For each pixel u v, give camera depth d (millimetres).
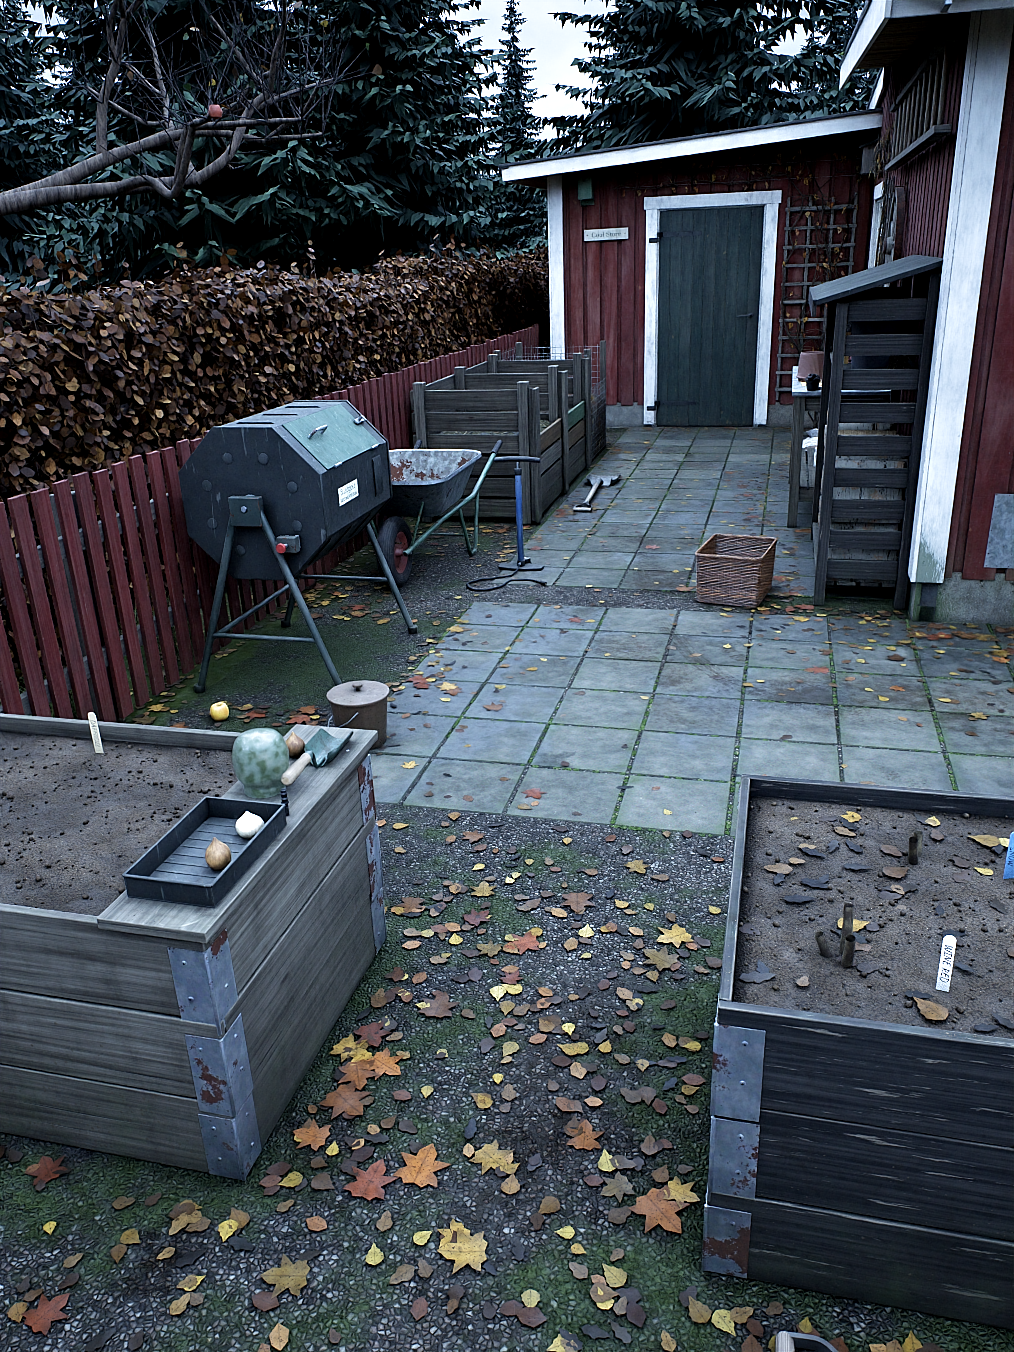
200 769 2572
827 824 2206
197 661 4569
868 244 9462
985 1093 1568
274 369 6386
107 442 4833
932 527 4724
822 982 1748
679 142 9095
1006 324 4364
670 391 10266
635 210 9747
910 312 4601
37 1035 2060
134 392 4991
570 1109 2205
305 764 2297
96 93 5910
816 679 4307
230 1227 1968
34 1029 2055
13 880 2133
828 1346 1686
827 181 9215
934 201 5021
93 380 4646
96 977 1960
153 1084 2028
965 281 4324
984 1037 1547
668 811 3348
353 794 2499
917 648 4582
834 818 2226
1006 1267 1680
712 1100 1698
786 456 8740
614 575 5777
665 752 3742
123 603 4009
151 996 1942
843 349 4708
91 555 3808
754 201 9433
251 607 4995
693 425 10334
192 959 1876
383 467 4629
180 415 5691
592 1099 2229
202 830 2138
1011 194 4204
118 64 5355
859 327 4940
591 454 8752
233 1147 2035
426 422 6850
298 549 4080
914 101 5591
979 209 4216
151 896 1914
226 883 1922
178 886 1888
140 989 1942
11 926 1965
